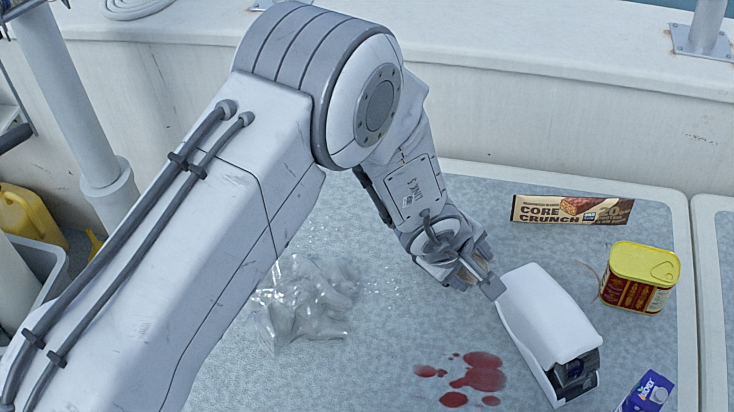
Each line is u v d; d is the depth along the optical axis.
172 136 1.415
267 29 0.376
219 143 0.342
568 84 1.053
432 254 0.699
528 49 1.013
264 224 0.356
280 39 0.370
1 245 1.334
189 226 0.325
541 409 0.781
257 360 0.862
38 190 1.762
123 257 0.322
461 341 0.859
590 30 1.040
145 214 0.334
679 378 0.785
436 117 1.185
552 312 0.763
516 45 1.022
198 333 0.335
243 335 0.890
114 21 1.182
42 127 1.521
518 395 0.798
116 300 0.309
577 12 1.077
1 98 1.477
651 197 0.996
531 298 0.788
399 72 0.397
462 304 0.898
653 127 1.068
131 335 0.295
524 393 0.799
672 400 0.764
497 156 1.219
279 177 0.352
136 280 0.313
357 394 0.819
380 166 0.509
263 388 0.833
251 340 0.884
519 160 1.212
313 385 0.832
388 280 0.935
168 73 1.269
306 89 0.358
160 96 1.326
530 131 1.152
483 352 0.845
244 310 0.918
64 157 1.594
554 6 1.093
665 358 0.806
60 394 0.276
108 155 1.202
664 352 0.812
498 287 0.700
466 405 0.796
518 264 0.934
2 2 0.819
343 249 0.978
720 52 0.976
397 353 0.855
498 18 1.076
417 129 0.489
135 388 0.290
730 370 0.779
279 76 0.366
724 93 0.938
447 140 1.221
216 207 0.328
